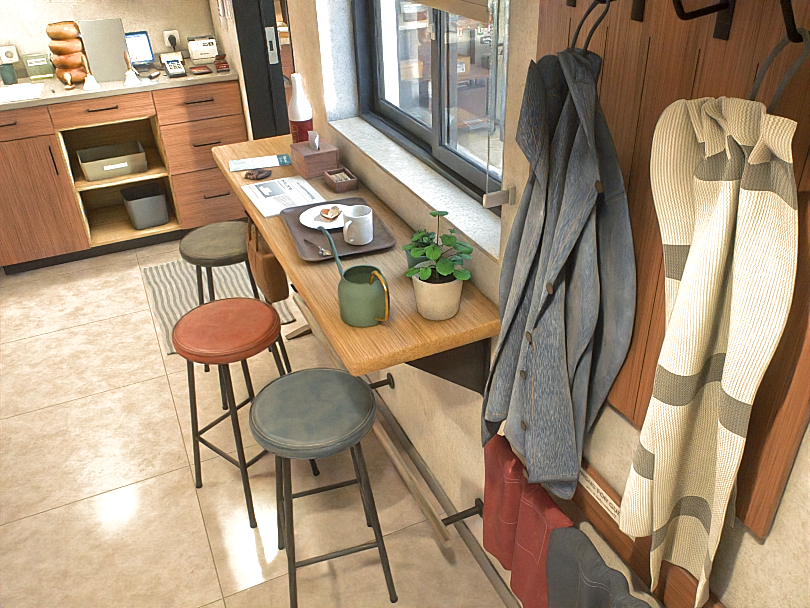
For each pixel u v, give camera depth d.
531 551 1.492
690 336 0.826
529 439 1.177
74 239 3.785
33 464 2.534
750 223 0.727
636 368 1.134
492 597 2.006
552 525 1.366
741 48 0.805
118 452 2.573
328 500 2.340
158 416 2.740
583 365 1.142
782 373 0.865
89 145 4.091
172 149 3.777
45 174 3.571
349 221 1.802
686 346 0.835
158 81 3.621
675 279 0.889
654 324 1.066
